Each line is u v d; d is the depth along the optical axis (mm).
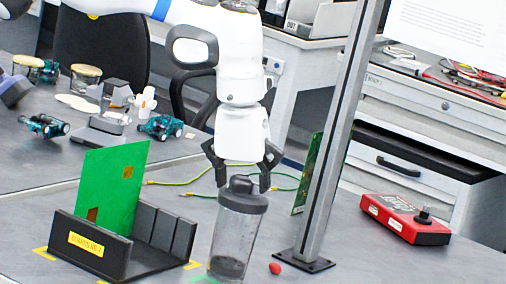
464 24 2619
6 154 3098
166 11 2679
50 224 2746
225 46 2536
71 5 2624
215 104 5154
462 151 4929
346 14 5398
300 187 3129
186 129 3632
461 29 2623
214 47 2538
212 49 2538
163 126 3511
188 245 2693
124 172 2673
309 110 6126
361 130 5097
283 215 3135
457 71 5173
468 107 4885
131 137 3447
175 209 3004
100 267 2539
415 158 4933
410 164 4950
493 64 2598
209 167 3343
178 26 2562
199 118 5144
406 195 4975
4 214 2741
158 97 5448
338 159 2806
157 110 5276
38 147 3199
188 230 2684
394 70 5025
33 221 2741
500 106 4829
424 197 4955
